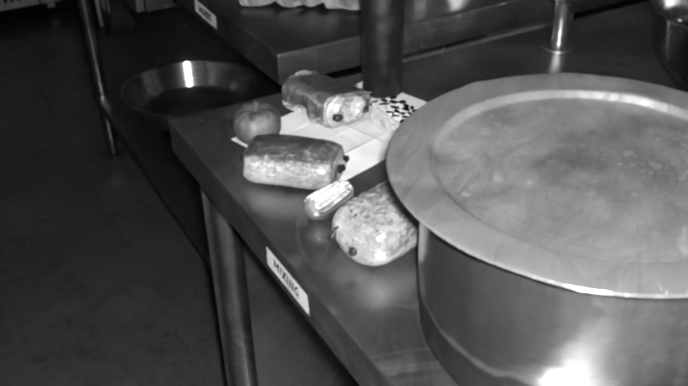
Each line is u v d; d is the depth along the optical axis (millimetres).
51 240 2276
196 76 2613
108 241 2266
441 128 624
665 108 651
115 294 2062
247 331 1147
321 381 1345
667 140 610
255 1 1229
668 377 510
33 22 3847
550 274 462
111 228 2322
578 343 501
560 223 517
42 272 2149
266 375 1271
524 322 512
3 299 2054
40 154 2714
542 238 504
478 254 479
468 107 652
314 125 976
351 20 1177
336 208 795
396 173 564
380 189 754
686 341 495
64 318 1986
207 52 3469
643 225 513
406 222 716
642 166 577
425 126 625
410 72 1109
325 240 769
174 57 3429
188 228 1925
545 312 500
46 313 2003
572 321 495
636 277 459
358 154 912
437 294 577
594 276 460
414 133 616
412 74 1103
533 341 516
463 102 660
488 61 1136
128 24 3710
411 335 652
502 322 524
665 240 499
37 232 2312
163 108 2493
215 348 1882
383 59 1004
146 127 2386
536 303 500
